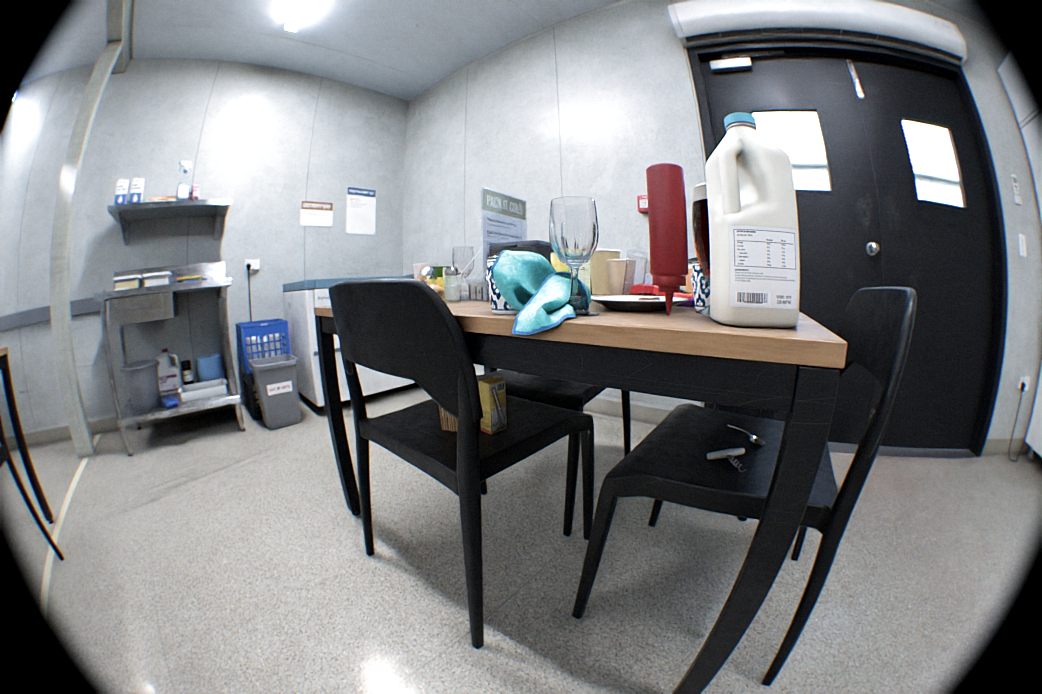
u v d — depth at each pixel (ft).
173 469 3.267
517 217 3.306
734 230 1.030
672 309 1.881
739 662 1.347
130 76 2.453
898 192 2.961
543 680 1.544
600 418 6.504
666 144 5.245
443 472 1.979
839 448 3.929
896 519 1.964
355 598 2.174
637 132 5.522
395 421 2.657
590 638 1.908
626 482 1.825
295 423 5.820
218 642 1.139
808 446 0.818
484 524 3.448
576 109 6.174
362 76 7.549
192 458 3.757
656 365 1.157
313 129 7.252
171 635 0.882
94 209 2.834
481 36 6.525
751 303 1.034
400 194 9.877
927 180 7.194
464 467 1.788
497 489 4.174
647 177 1.437
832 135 3.547
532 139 6.912
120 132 2.879
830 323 4.133
